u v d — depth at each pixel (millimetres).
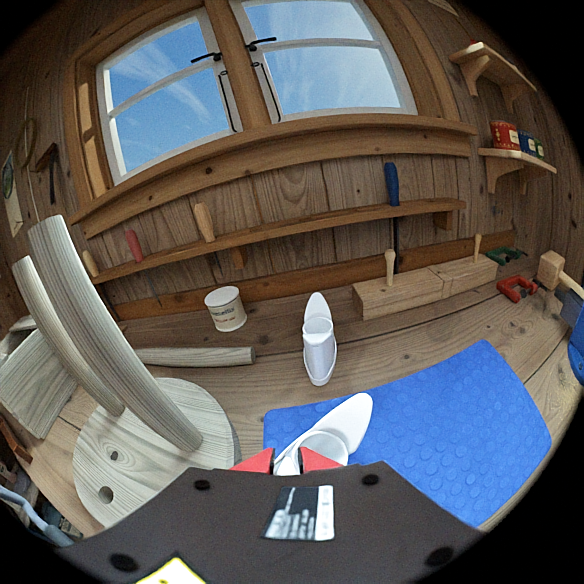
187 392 259
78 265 103
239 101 338
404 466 122
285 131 324
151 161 477
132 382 127
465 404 142
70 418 247
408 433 154
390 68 302
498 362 152
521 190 267
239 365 343
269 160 382
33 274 146
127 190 394
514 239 341
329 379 272
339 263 463
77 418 250
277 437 208
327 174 396
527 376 95
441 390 179
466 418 126
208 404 236
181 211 457
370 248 456
